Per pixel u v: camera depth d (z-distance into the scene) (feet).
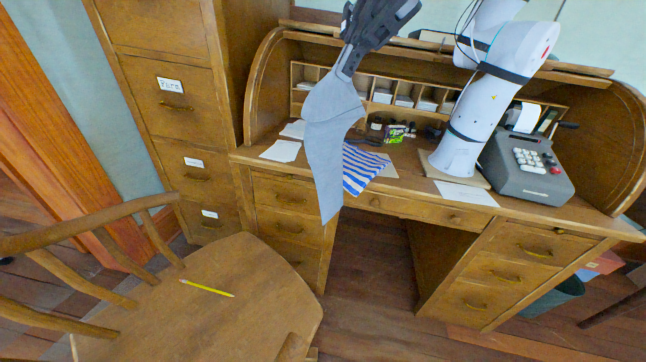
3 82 1.732
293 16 2.576
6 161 2.418
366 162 2.189
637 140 1.881
